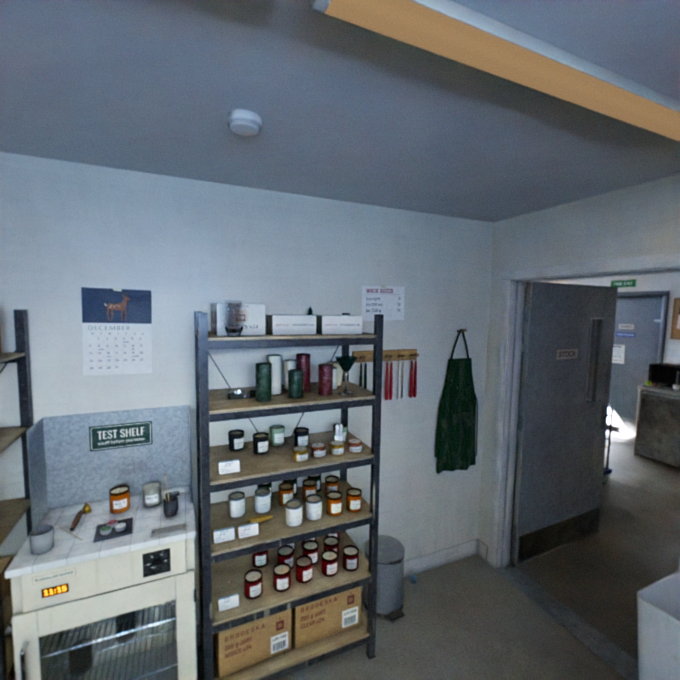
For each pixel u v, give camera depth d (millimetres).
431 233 2391
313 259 2085
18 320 1538
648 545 2916
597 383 2887
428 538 2598
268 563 1964
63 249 1620
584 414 2843
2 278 1545
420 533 2565
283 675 1742
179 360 1848
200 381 1480
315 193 1993
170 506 1606
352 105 1123
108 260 1691
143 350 1775
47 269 1603
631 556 2781
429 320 2443
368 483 2359
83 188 1630
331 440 2036
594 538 2996
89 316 1675
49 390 1643
